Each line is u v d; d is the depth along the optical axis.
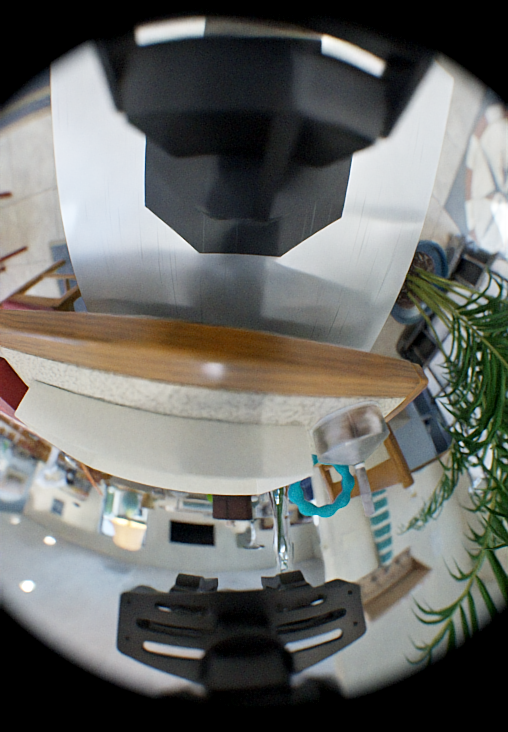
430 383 0.800
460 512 0.699
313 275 0.201
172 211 0.132
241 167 0.068
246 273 0.198
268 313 0.237
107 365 0.091
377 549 0.609
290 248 0.171
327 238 0.168
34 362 0.084
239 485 0.247
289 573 0.074
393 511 0.860
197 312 0.229
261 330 0.255
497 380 0.108
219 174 0.071
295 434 0.146
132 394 0.114
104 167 0.079
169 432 0.122
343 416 0.138
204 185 0.075
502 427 0.105
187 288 0.204
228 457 0.121
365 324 0.254
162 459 0.106
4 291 0.466
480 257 0.374
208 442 0.125
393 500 0.938
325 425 0.147
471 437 0.130
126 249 0.156
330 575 0.541
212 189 0.077
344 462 0.135
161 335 0.096
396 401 0.151
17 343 0.066
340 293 0.218
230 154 0.061
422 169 0.080
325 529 0.812
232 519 0.269
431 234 0.550
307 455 0.133
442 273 0.408
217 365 0.096
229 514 0.278
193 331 0.104
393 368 0.130
